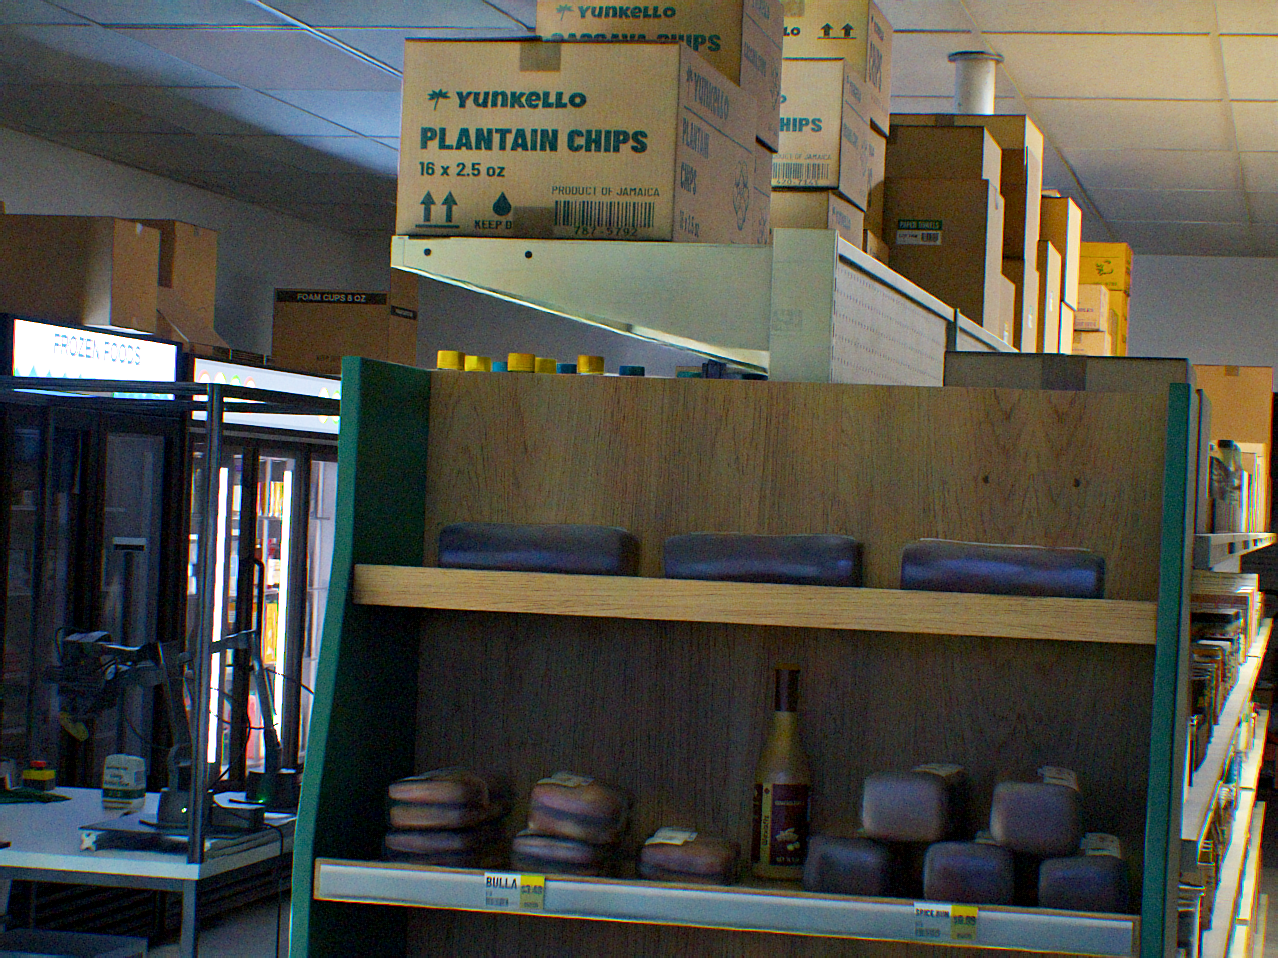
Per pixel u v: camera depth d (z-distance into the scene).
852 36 5.428
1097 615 3.025
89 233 9.258
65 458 9.383
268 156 11.606
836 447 3.344
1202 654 5.461
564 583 3.142
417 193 3.527
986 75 8.266
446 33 8.323
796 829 3.259
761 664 3.358
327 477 12.196
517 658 3.418
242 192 13.070
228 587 10.873
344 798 3.193
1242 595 7.742
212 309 10.593
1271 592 17.749
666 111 3.465
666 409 3.385
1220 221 12.531
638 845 3.106
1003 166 6.609
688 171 3.531
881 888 3.041
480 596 3.161
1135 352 14.162
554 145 3.492
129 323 9.398
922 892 3.035
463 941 3.426
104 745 10.071
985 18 7.687
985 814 3.302
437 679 3.437
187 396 10.164
